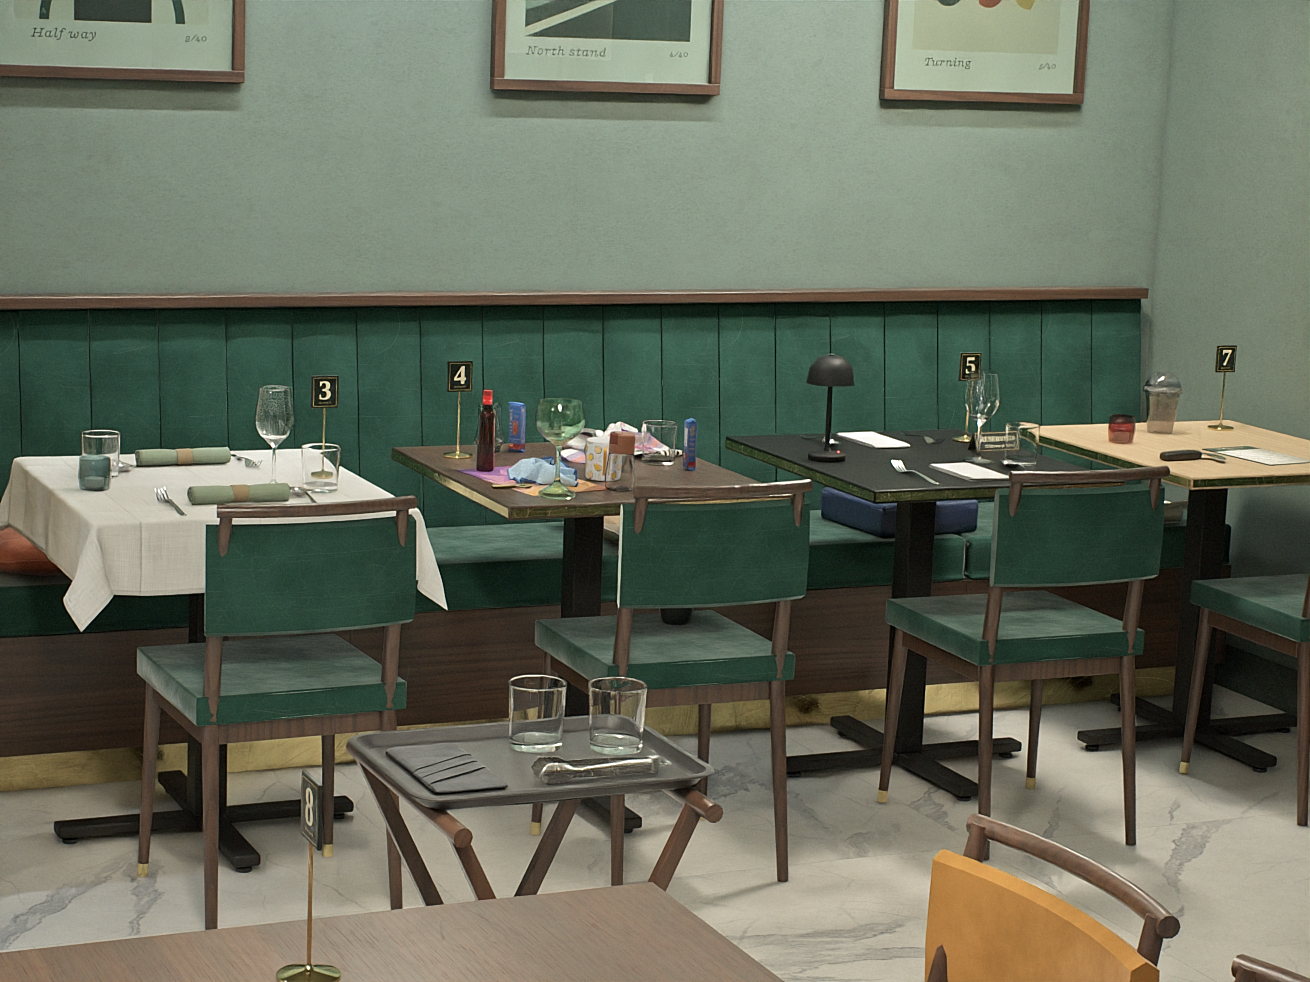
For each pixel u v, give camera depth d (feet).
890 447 21.026
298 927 9.701
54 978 9.114
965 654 18.791
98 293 20.769
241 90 20.978
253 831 18.812
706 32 22.464
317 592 16.274
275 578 16.155
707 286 22.941
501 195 22.022
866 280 23.567
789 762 20.589
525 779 11.703
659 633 18.469
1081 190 24.312
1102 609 23.065
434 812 11.288
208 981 9.139
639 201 22.539
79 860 18.046
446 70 21.636
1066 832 19.537
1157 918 9.237
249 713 16.481
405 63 21.485
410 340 21.752
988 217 23.962
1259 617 20.153
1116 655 19.103
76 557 17.215
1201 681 21.016
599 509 18.257
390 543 16.487
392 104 21.501
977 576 22.470
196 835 18.674
